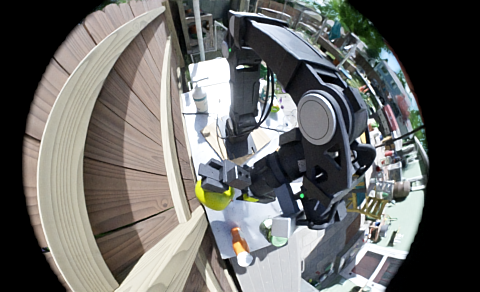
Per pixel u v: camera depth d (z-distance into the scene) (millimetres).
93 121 133
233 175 160
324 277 993
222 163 196
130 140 281
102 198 141
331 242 1183
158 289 94
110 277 54
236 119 320
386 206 1061
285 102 1578
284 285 605
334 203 83
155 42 458
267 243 451
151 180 365
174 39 1049
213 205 252
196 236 387
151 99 461
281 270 646
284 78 85
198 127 539
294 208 139
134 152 295
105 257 85
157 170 427
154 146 443
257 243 451
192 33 1727
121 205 192
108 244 109
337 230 1221
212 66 774
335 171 65
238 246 312
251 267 659
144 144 364
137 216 235
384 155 719
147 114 413
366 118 51
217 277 624
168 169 512
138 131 332
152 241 248
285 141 148
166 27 697
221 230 461
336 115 51
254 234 459
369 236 875
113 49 105
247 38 103
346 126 50
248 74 214
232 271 1138
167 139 538
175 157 583
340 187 62
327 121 59
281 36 69
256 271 650
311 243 1201
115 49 113
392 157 1638
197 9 363
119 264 105
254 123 347
